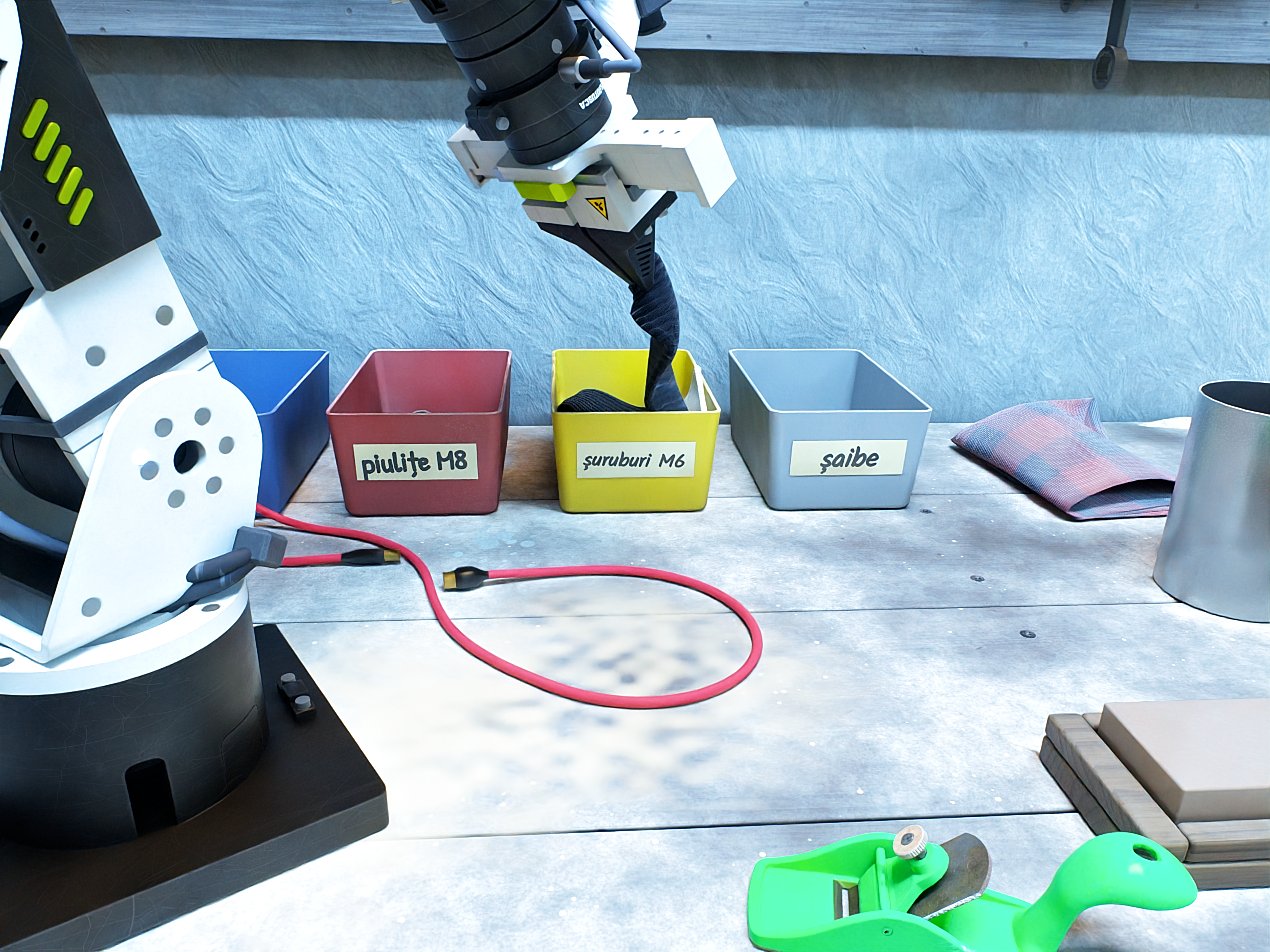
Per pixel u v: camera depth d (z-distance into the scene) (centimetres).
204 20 61.6
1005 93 70.0
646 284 53.3
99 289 27.2
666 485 59.4
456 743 38.2
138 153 67.0
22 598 28.6
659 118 68.8
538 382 75.5
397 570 52.4
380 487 58.0
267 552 32.4
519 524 58.4
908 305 75.4
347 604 48.8
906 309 75.6
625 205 46.3
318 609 48.2
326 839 32.3
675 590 50.8
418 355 70.7
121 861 30.0
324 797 32.9
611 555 54.6
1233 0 66.0
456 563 53.3
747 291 74.0
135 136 66.6
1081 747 35.3
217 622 31.2
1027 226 73.8
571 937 29.5
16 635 28.8
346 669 43.2
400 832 33.7
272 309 71.8
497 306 73.0
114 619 29.2
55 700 28.3
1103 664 44.8
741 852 33.1
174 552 30.5
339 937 29.4
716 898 31.1
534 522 58.7
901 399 63.7
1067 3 61.2
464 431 56.8
